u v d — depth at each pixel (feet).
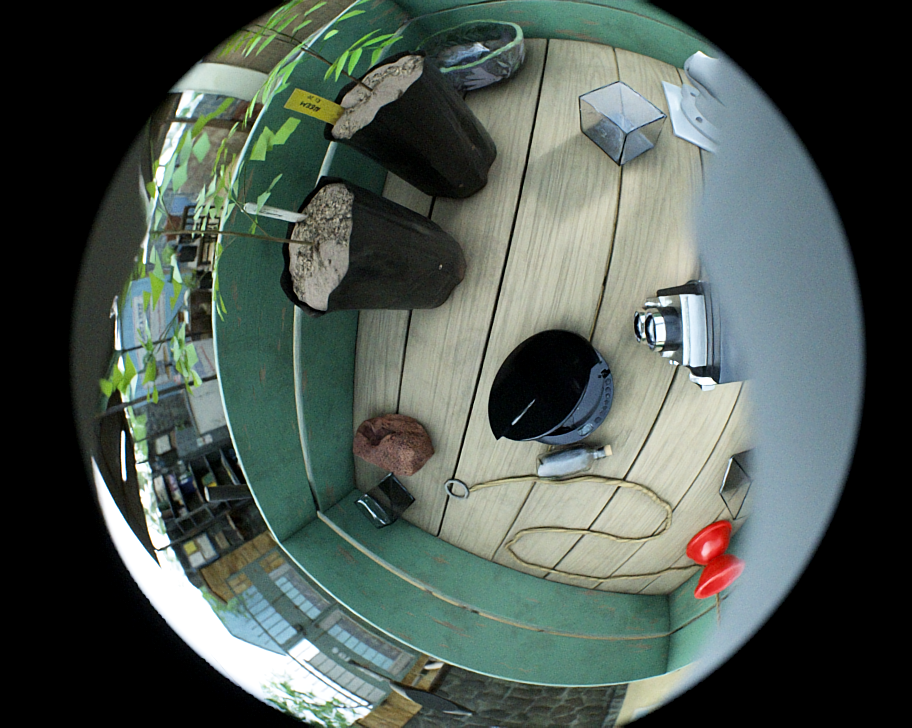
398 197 1.130
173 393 10.155
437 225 0.974
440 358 1.205
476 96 0.837
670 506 0.832
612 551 1.012
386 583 1.040
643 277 0.788
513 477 1.157
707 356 0.436
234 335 0.691
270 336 0.862
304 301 0.622
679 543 0.825
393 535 1.423
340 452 1.497
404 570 1.170
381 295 0.698
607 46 0.398
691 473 0.791
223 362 0.663
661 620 0.621
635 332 0.758
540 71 0.662
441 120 0.507
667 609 0.697
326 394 1.278
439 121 0.506
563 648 0.650
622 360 0.884
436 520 1.467
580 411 0.927
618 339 0.877
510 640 0.752
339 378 1.348
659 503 0.851
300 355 1.050
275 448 0.984
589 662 0.492
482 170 0.840
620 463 0.946
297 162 0.643
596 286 0.874
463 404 1.204
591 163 0.753
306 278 0.585
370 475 1.632
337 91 0.556
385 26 0.370
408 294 0.795
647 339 0.626
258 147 0.273
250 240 0.630
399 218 0.633
